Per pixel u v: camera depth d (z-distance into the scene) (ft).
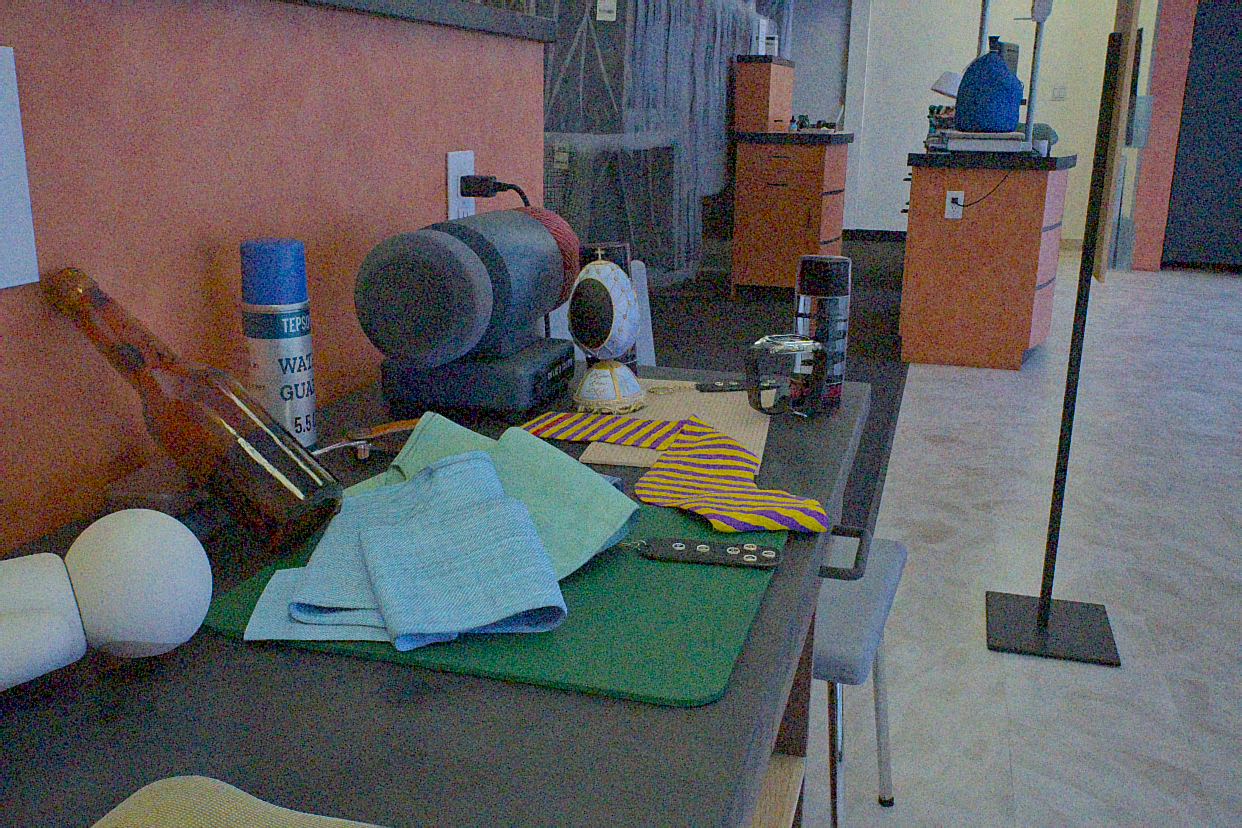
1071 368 7.797
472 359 3.423
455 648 1.949
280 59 3.174
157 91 2.702
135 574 1.767
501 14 4.511
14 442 2.377
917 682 7.542
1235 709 7.274
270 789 1.567
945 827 6.026
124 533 1.796
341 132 3.522
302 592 2.021
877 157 31.826
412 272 3.021
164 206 2.763
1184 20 25.840
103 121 2.541
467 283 3.039
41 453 2.452
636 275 5.766
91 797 1.542
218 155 2.946
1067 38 29.820
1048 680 7.600
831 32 31.353
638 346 5.763
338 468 2.928
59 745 1.663
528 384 3.352
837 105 31.777
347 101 3.539
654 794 1.572
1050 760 6.665
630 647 1.964
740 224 21.726
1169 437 13.343
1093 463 12.304
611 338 3.386
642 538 2.457
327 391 3.579
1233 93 25.941
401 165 3.921
